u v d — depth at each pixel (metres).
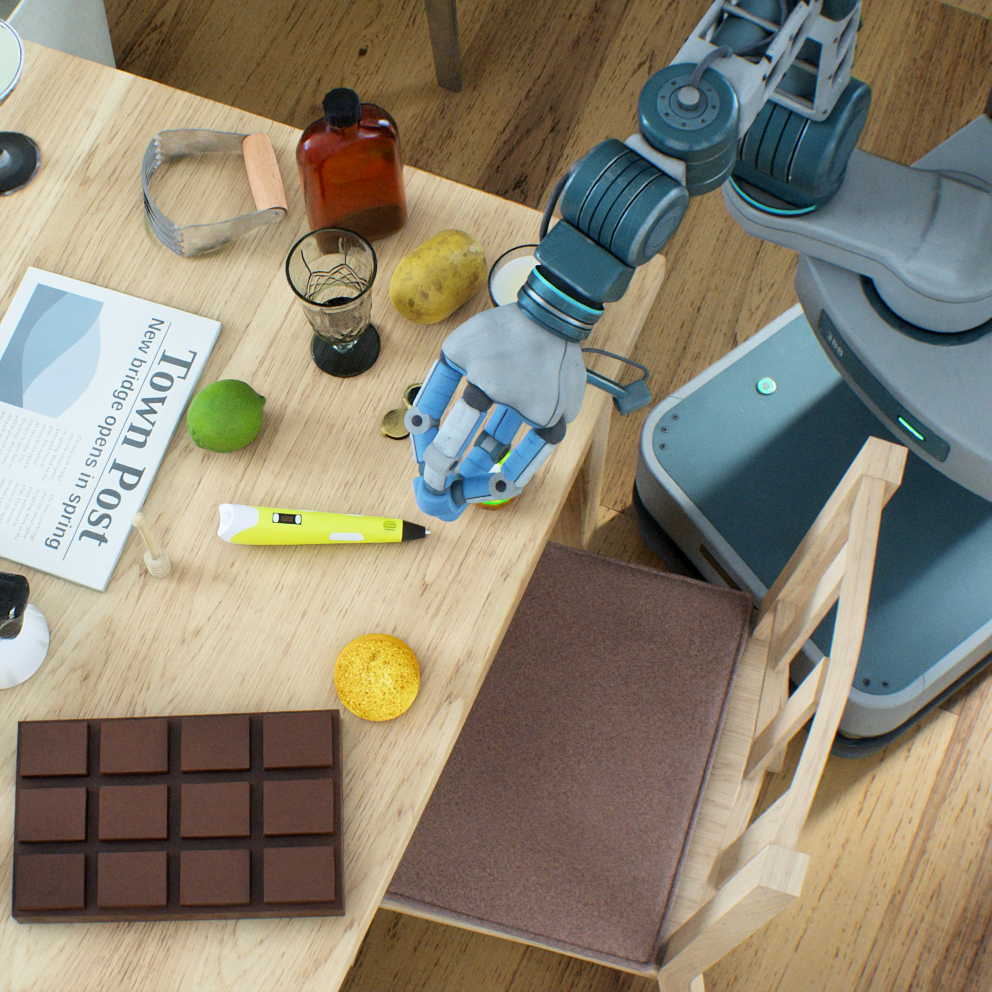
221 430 1.847
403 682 1.755
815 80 1.690
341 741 1.764
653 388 2.698
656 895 1.983
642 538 2.615
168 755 1.751
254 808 1.728
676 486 2.366
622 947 1.967
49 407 1.926
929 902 2.382
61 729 1.766
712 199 2.802
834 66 1.648
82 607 1.850
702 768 2.030
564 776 2.037
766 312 2.723
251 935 1.712
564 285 1.470
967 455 1.841
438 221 1.968
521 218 1.959
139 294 1.973
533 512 1.837
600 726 2.055
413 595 1.818
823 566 1.887
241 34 3.003
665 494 2.375
